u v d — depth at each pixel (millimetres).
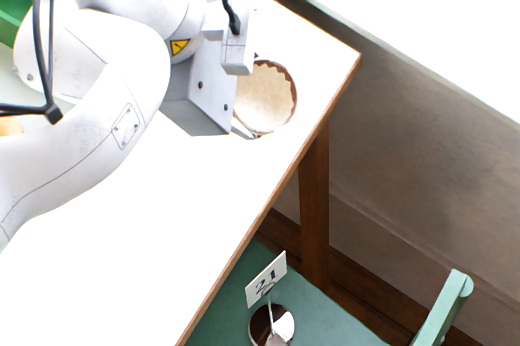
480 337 2435
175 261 1721
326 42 1802
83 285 1716
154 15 1208
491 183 1955
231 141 1766
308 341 1990
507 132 1811
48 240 1735
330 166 2254
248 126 1418
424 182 2086
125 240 1731
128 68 1123
